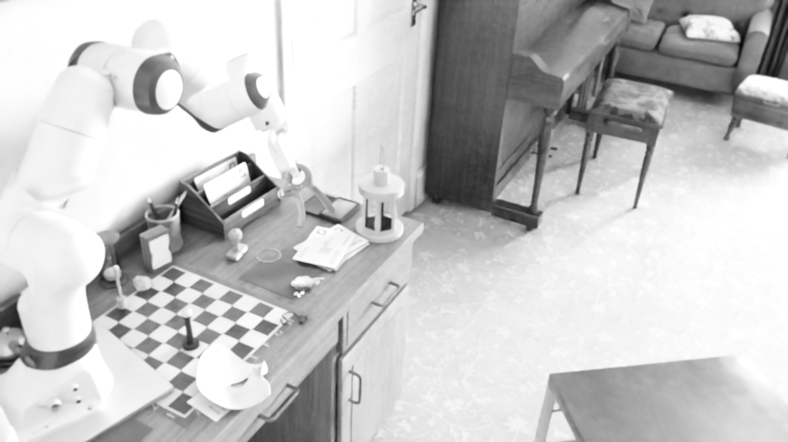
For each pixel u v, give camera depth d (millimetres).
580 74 3207
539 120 3923
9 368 1397
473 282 2981
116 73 1192
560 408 1823
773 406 1811
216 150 1987
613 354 2628
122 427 1282
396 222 1916
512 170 3645
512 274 3044
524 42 3178
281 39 2101
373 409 2054
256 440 2065
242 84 1567
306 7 2189
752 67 4584
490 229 3354
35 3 1351
